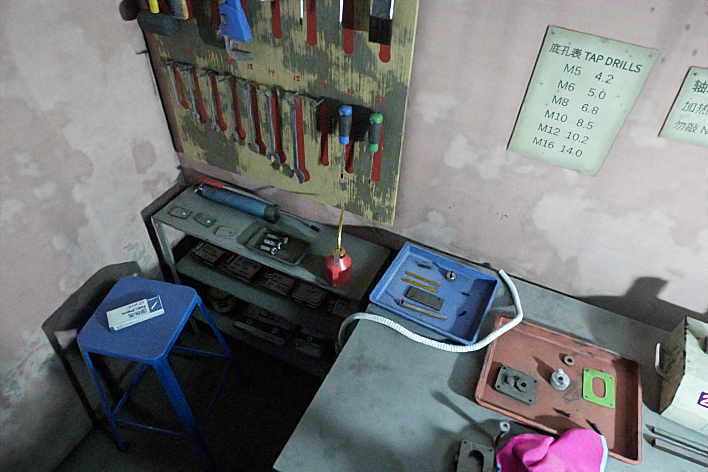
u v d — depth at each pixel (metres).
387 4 0.951
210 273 1.749
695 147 0.931
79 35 1.220
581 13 0.875
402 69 1.072
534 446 0.923
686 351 1.018
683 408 0.975
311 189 1.458
